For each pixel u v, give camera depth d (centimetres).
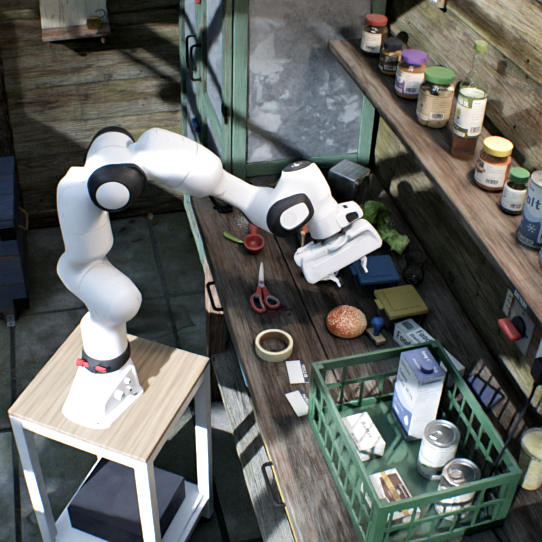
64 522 244.4
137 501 240.1
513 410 190.8
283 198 183.6
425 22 225.5
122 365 204.5
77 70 353.1
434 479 172.6
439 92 188.8
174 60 361.8
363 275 219.2
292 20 240.7
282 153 267.9
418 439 182.3
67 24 334.9
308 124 263.7
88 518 235.8
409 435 180.3
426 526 163.3
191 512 249.7
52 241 383.9
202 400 229.6
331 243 194.7
